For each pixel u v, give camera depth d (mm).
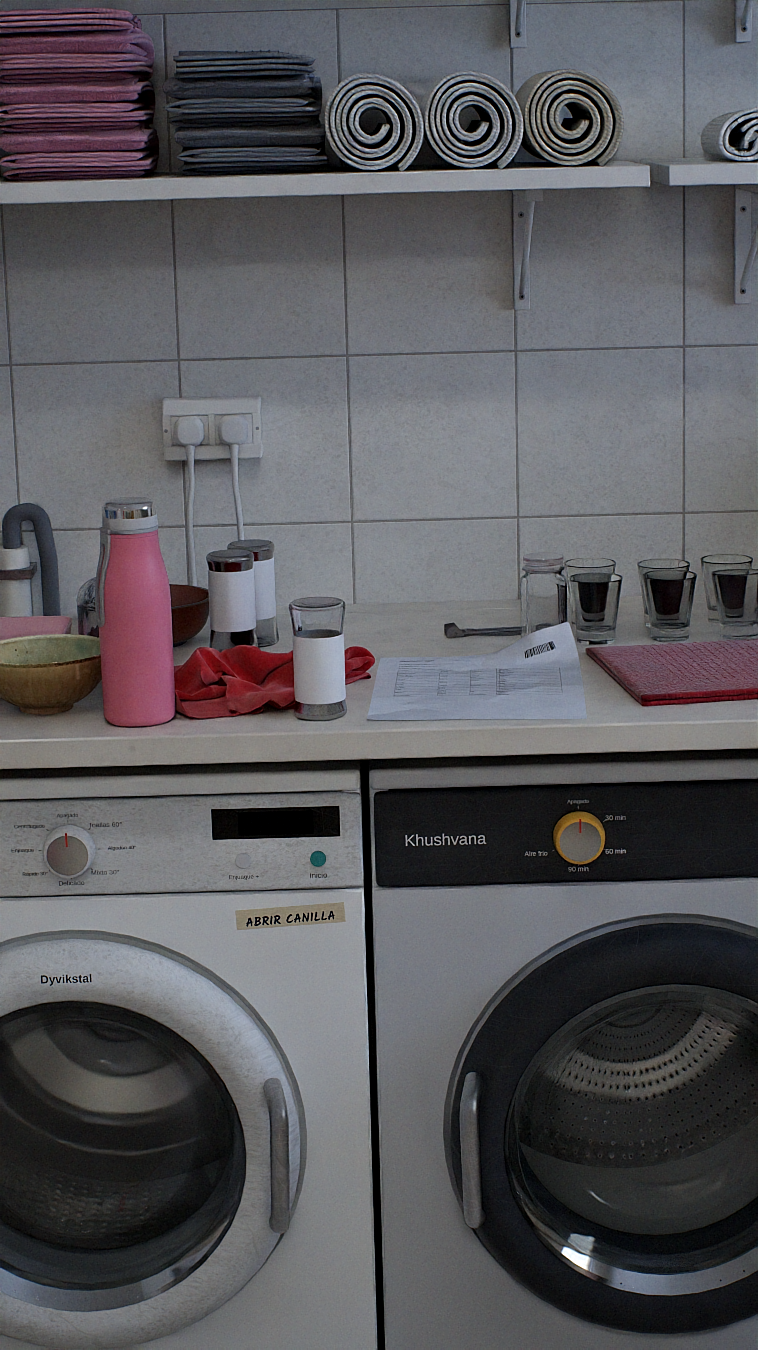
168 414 2872
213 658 2519
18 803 2424
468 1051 2480
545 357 2890
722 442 2915
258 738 2357
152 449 2912
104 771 2439
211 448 2882
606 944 2433
